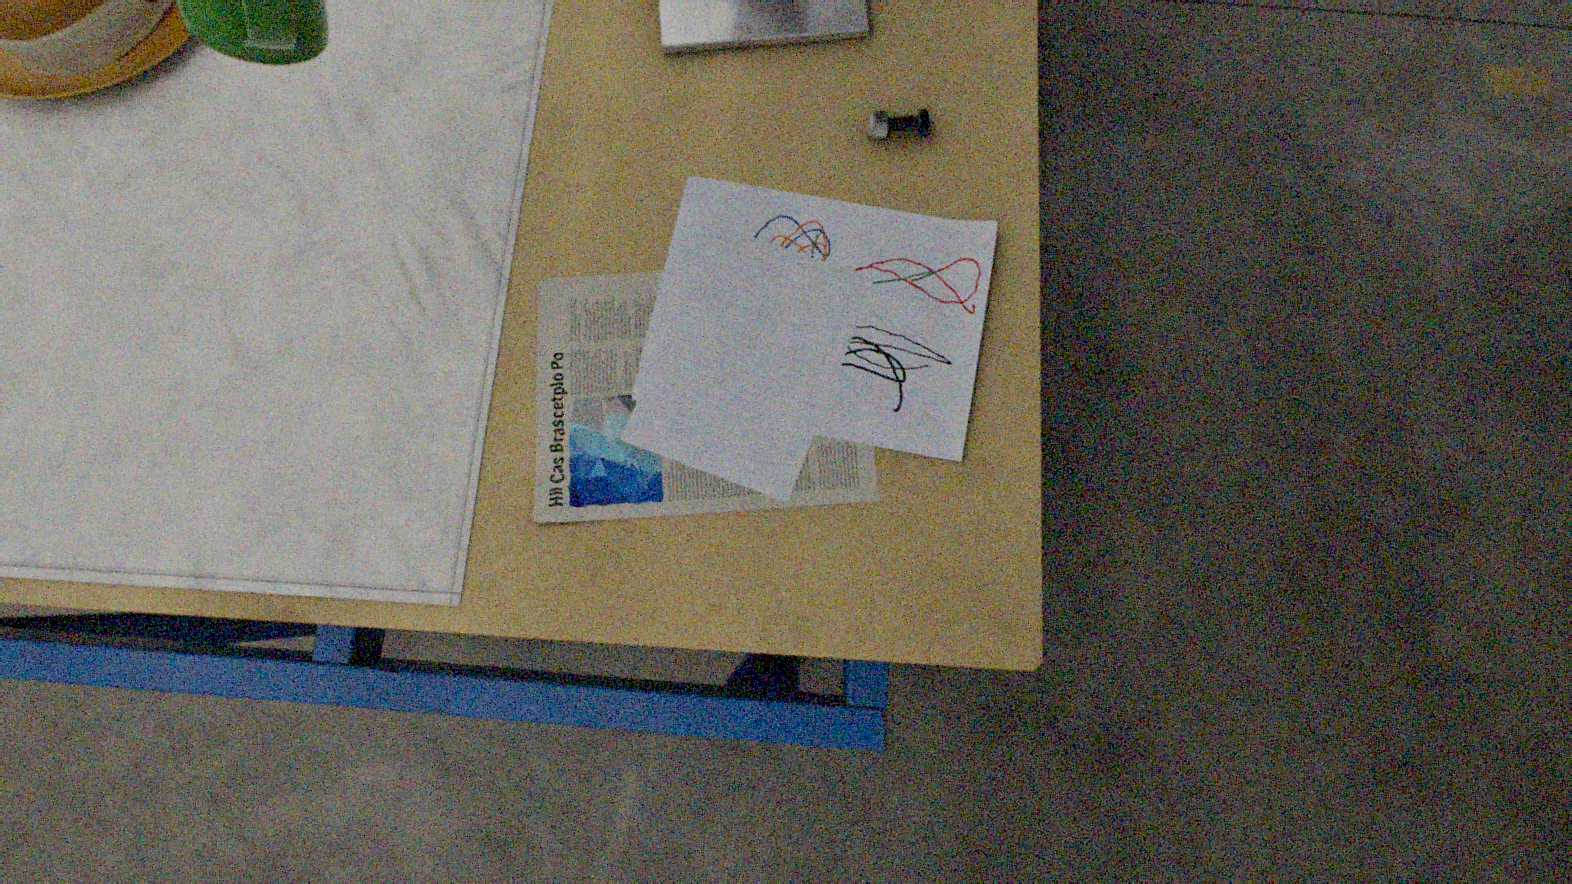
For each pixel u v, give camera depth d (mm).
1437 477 1481
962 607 583
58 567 592
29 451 611
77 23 647
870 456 608
